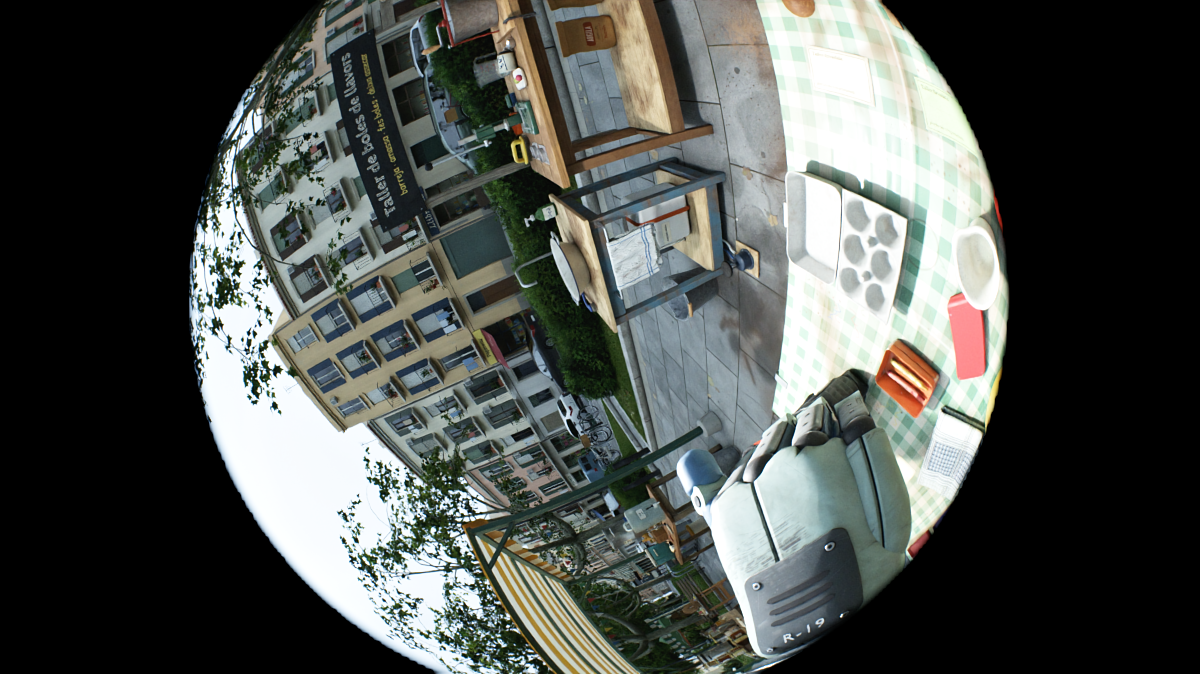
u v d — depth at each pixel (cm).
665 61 139.2
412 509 897.4
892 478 6.2
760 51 107.8
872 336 44.7
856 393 10.8
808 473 8.0
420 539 781.0
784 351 70.0
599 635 325.2
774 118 123.7
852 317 48.2
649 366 452.7
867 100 28.7
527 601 249.0
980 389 20.7
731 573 8.2
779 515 8.0
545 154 145.0
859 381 48.2
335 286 577.7
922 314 33.3
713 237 188.9
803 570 6.0
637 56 145.7
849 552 5.4
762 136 135.9
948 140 18.7
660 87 145.1
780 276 167.1
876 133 30.5
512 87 148.7
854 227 38.8
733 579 8.0
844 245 41.8
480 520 278.9
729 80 134.3
